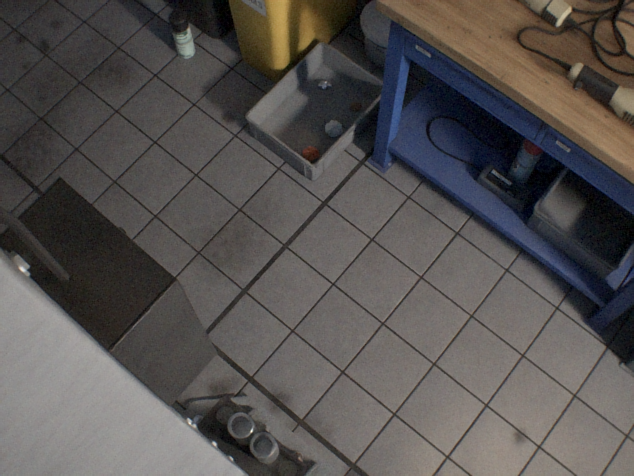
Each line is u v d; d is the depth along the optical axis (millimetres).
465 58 1656
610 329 2245
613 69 1631
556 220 2209
